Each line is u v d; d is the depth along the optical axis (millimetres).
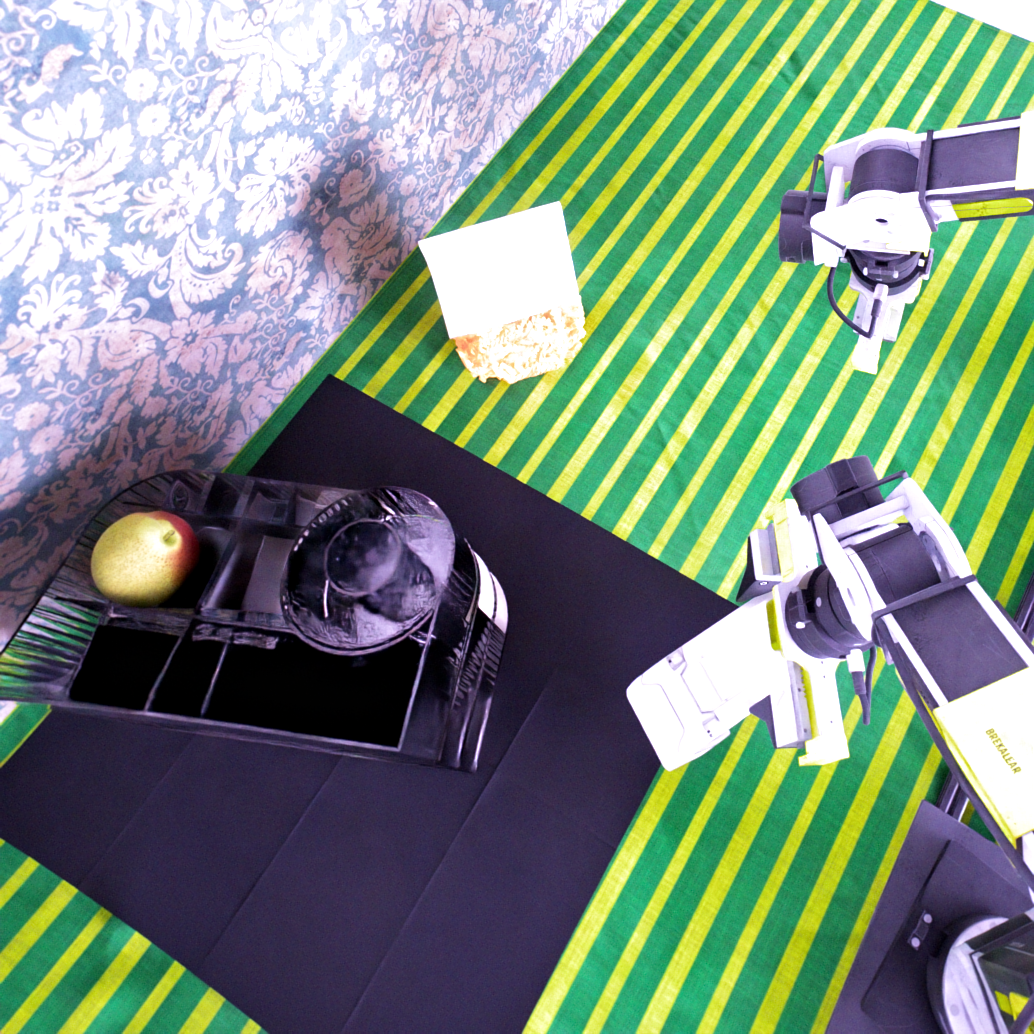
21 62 635
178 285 842
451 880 844
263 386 1010
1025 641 552
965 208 724
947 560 610
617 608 951
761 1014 802
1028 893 820
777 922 831
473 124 1133
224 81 786
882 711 910
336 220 991
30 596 857
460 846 856
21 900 844
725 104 1246
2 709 897
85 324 773
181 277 840
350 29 885
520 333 975
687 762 888
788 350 1082
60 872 850
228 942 825
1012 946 647
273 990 810
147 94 728
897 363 1076
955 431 1039
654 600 954
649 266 1132
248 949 822
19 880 850
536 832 861
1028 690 525
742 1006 805
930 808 849
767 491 1006
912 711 910
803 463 1021
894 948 789
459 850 854
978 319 1103
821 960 819
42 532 834
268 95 834
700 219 1163
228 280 893
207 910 835
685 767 886
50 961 825
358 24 892
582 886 842
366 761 887
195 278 856
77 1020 809
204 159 804
